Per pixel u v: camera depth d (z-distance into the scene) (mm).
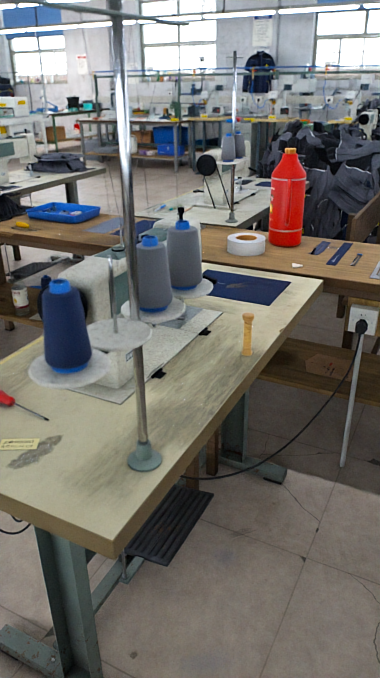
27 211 2525
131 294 777
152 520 1660
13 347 2979
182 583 1571
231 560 1644
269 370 2098
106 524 791
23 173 3779
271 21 10016
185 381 1159
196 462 1791
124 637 1421
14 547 1703
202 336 1358
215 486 1943
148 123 8212
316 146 3493
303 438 2190
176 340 1333
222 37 10657
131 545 1570
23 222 2475
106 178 7952
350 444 2149
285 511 1825
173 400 1092
